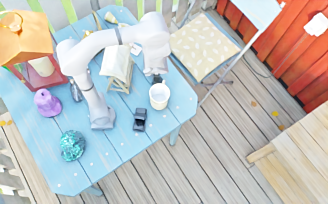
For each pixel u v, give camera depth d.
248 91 1.984
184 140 1.824
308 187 1.281
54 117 1.104
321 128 1.391
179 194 1.695
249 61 2.066
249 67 2.047
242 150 1.809
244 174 1.752
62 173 1.023
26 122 1.093
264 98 1.955
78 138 1.021
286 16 1.626
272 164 1.527
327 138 1.373
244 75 2.020
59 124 1.094
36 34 0.932
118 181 1.714
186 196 1.692
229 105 1.927
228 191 1.710
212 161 1.777
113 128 1.094
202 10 2.234
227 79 2.004
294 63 1.793
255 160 1.679
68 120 1.101
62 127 1.089
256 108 1.924
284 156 1.332
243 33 2.094
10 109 1.111
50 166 1.031
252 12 1.287
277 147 1.348
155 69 0.877
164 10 1.871
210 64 1.478
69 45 0.663
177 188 1.708
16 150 1.769
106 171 1.030
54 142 1.066
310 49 1.623
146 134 1.089
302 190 1.393
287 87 1.960
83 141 1.029
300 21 1.584
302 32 1.611
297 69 1.797
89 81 0.789
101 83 1.166
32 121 1.095
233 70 2.033
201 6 2.246
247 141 1.834
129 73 1.137
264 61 2.035
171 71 1.197
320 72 1.618
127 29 0.652
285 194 1.575
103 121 0.989
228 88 1.976
